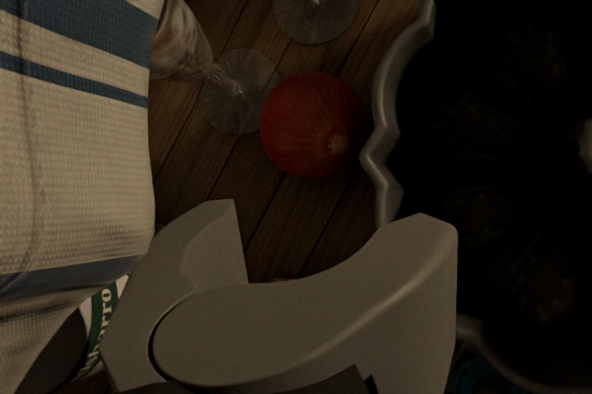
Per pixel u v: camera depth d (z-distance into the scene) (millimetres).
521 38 404
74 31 113
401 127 369
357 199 431
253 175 450
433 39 351
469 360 401
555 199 362
